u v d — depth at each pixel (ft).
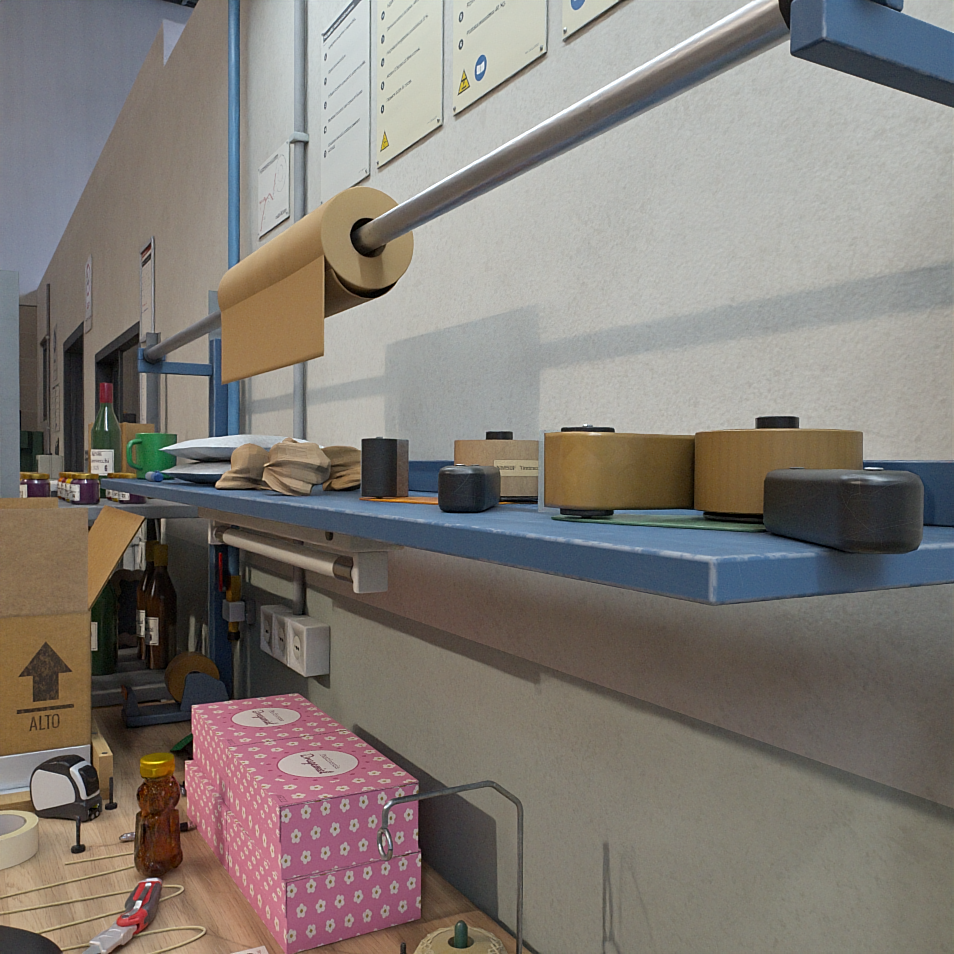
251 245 6.402
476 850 3.667
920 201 1.964
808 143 2.221
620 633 2.862
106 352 12.600
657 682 2.712
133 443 5.847
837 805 2.159
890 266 2.028
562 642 3.137
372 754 3.683
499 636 3.502
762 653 2.358
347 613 4.866
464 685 3.746
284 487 3.224
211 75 7.369
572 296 3.075
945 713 1.921
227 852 3.785
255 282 3.529
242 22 6.569
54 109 23.385
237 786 3.629
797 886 2.264
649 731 2.745
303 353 3.090
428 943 2.714
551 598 3.194
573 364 3.072
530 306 3.300
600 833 2.958
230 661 6.530
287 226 5.706
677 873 2.642
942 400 1.923
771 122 2.321
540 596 3.254
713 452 1.793
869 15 1.348
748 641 2.399
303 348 3.089
